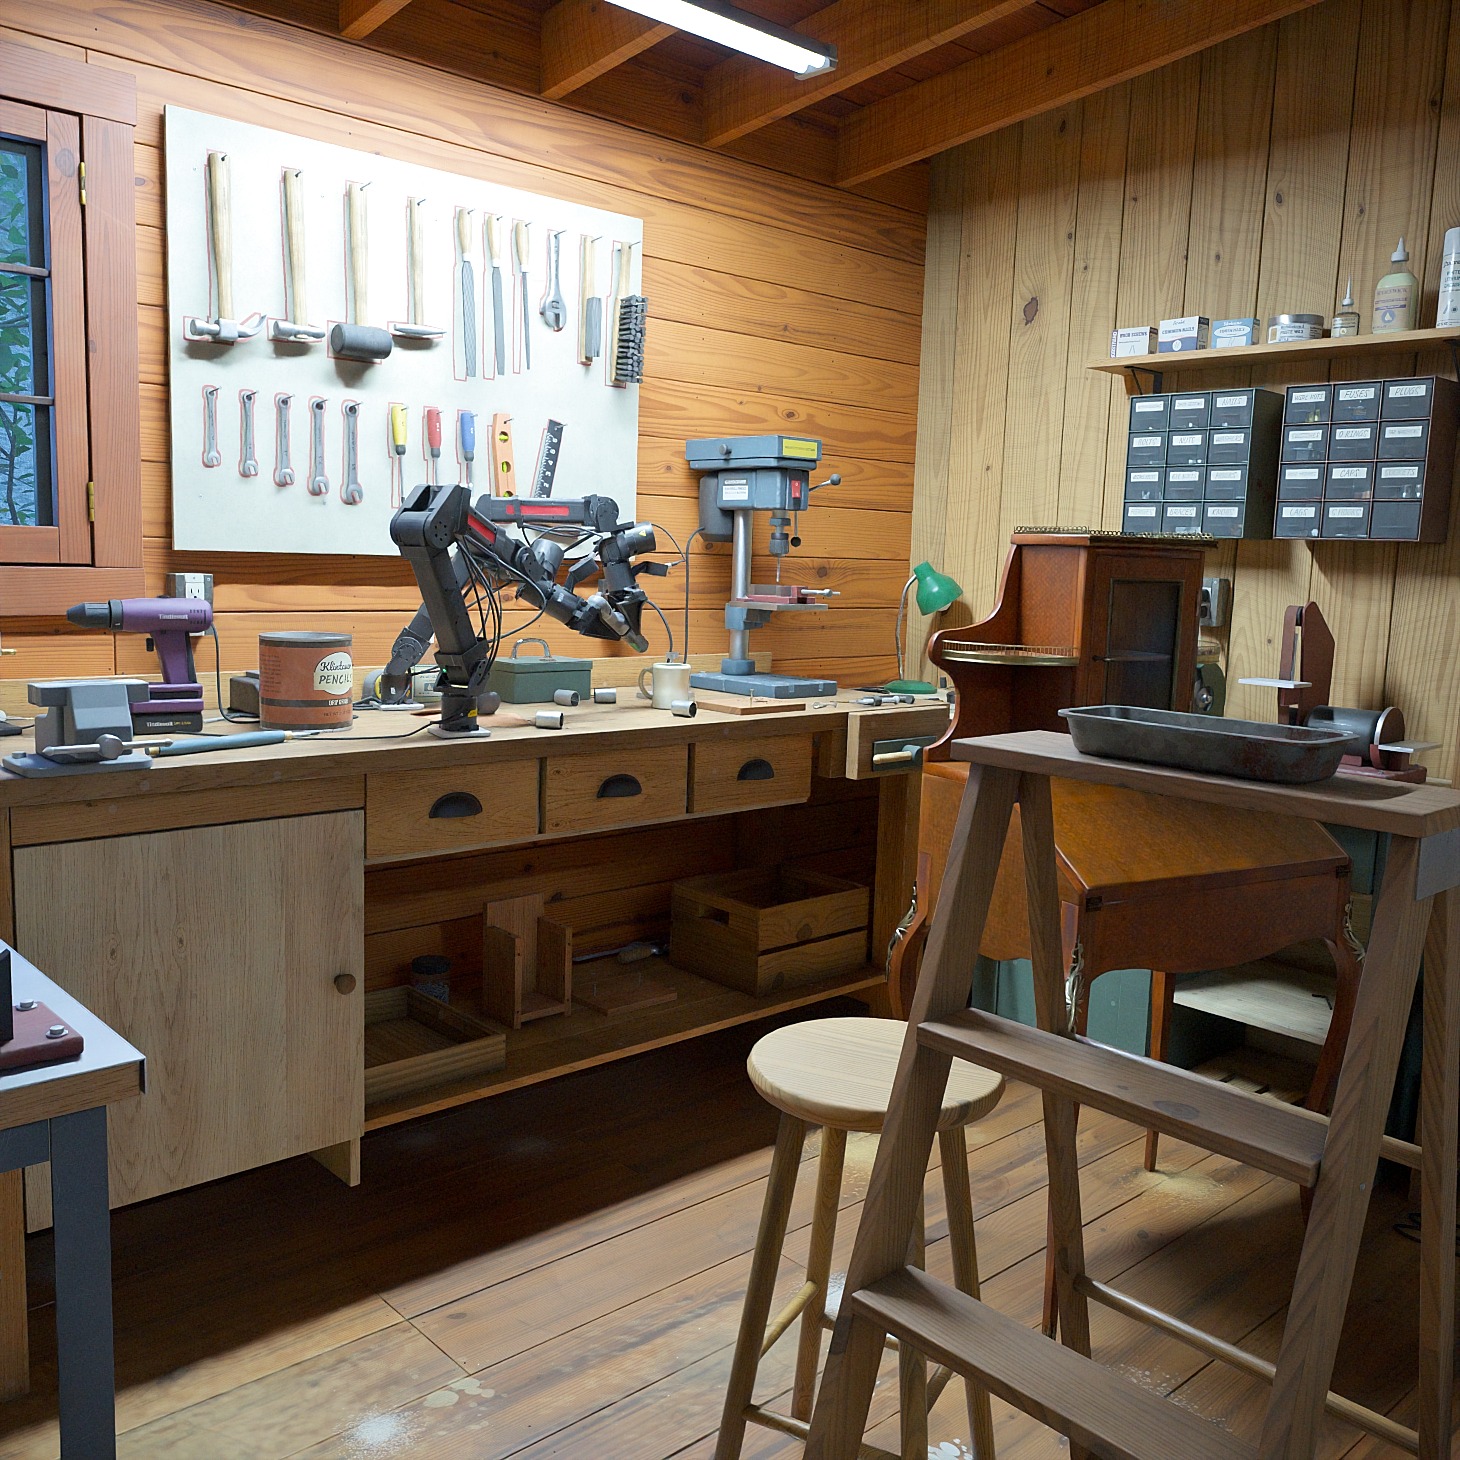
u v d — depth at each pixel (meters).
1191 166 3.236
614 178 3.089
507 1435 1.891
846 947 3.171
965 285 3.741
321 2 2.587
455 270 2.808
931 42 2.755
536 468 2.999
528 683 2.844
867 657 3.873
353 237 2.624
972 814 1.376
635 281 3.122
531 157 2.936
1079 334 3.489
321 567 2.722
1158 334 3.327
